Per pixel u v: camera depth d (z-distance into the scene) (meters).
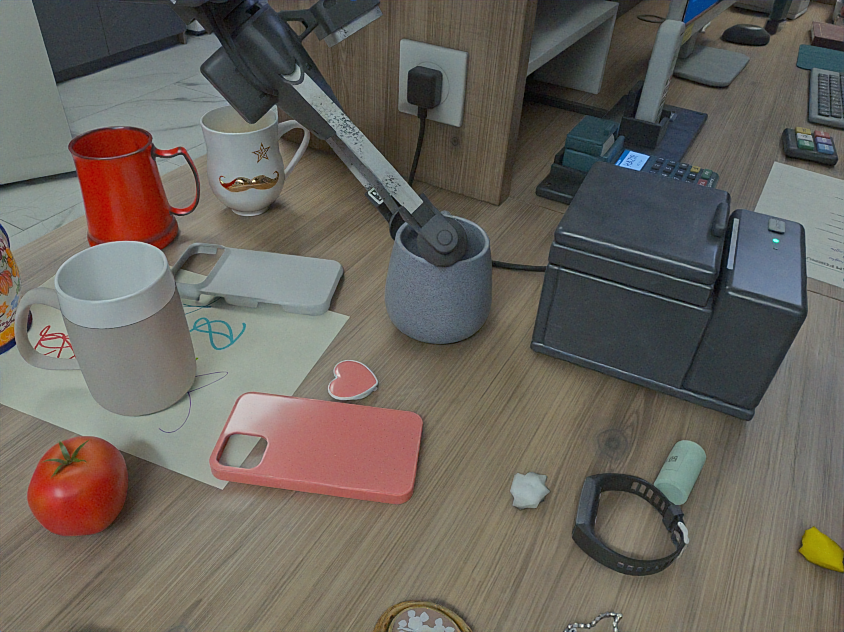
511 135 0.730
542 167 0.870
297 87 0.457
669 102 1.090
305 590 0.397
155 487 0.450
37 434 0.481
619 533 0.438
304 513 0.440
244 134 0.657
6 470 0.454
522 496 0.442
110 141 0.659
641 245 0.479
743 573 0.418
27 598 0.383
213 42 3.585
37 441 0.476
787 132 0.974
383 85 0.771
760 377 0.489
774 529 0.445
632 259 0.480
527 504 0.442
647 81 0.862
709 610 0.398
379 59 0.755
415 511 0.445
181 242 0.690
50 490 0.383
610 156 0.788
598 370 0.553
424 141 0.785
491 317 0.615
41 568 0.399
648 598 0.403
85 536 0.418
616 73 1.194
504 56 0.676
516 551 0.425
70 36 2.932
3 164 2.158
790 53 1.366
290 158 0.856
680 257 0.469
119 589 0.391
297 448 0.468
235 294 0.604
